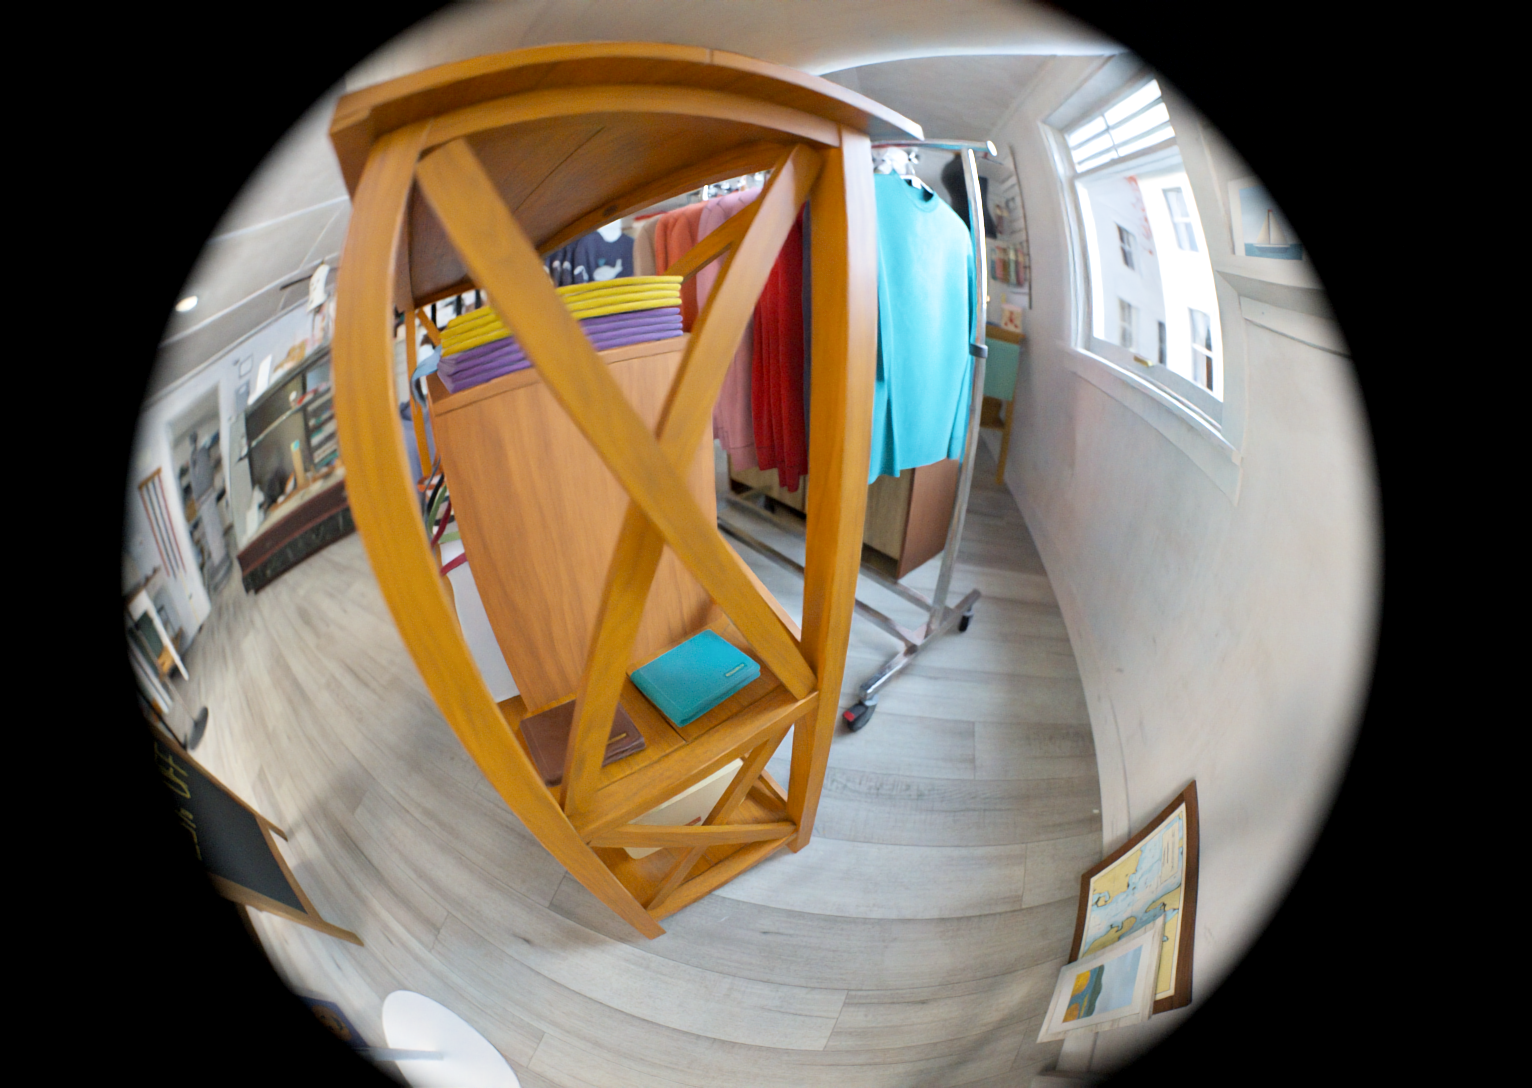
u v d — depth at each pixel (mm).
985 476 2315
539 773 414
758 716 494
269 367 1024
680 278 400
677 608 573
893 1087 188
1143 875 350
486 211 139
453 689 233
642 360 412
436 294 921
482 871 658
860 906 666
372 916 361
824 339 346
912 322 816
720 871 651
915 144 570
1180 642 593
